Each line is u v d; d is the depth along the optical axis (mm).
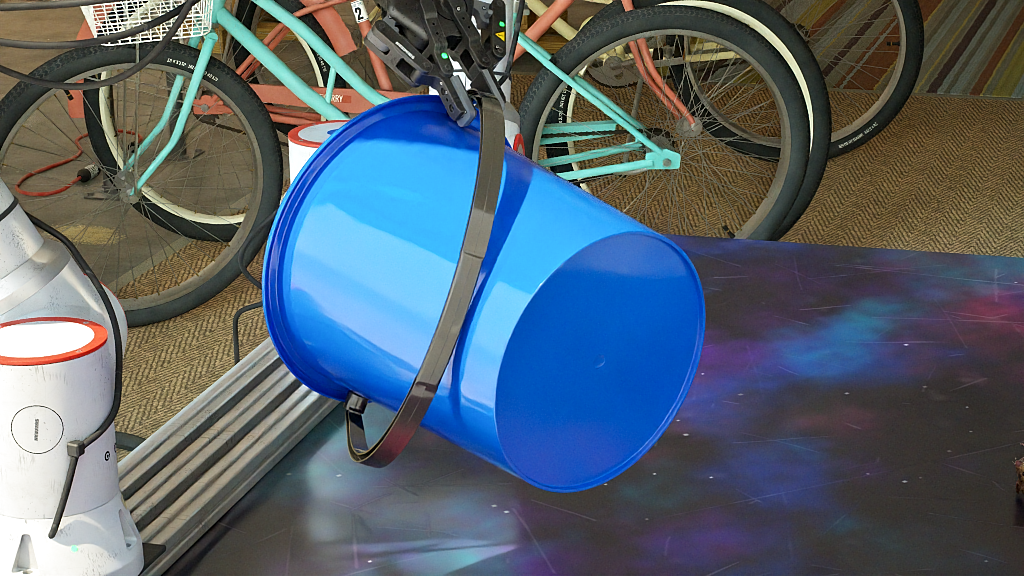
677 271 1885
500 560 2196
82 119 7097
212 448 2390
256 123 5114
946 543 2211
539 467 1862
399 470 2406
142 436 4641
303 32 5030
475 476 2387
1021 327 2778
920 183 6227
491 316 1798
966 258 3032
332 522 2286
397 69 1961
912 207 6020
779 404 2559
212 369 4994
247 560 2208
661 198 6144
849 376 2635
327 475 2397
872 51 7714
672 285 1887
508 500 2328
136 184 5046
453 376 1826
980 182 6224
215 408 2496
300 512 2311
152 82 7537
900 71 6314
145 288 5523
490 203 1819
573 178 5219
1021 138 6639
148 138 5133
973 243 5720
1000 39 7844
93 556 2049
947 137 6666
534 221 1835
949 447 2433
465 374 1815
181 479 2317
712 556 2195
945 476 2362
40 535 2035
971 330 2771
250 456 2368
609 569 2173
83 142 6838
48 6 1904
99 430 2033
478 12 2012
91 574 2047
